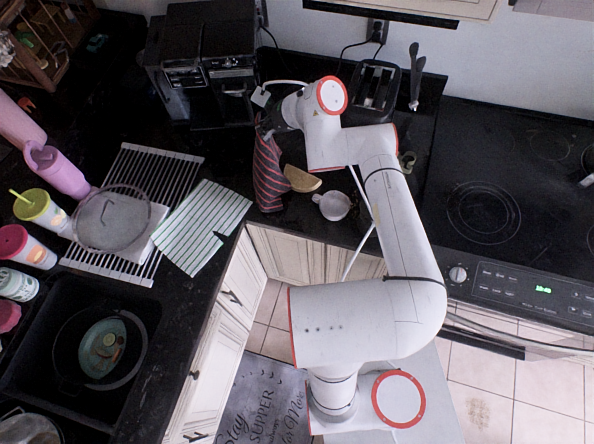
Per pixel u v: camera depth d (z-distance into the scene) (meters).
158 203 1.286
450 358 1.891
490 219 1.203
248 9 1.209
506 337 1.205
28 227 1.252
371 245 1.199
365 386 0.852
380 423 0.833
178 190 1.325
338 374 0.567
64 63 1.379
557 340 1.401
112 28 1.476
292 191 1.300
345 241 1.211
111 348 1.335
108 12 1.522
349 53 1.383
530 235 1.173
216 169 1.358
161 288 1.185
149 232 1.237
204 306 1.152
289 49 1.447
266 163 1.115
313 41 1.382
